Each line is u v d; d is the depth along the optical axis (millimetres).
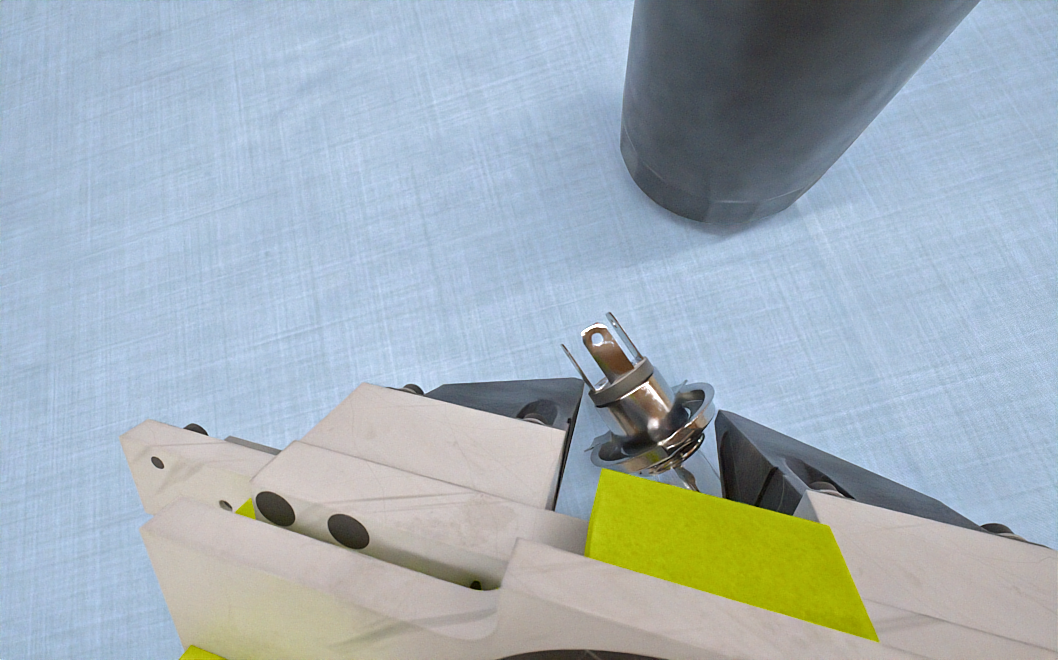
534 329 177
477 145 201
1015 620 60
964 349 155
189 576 62
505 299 182
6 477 193
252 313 196
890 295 163
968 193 167
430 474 73
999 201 165
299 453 73
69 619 175
